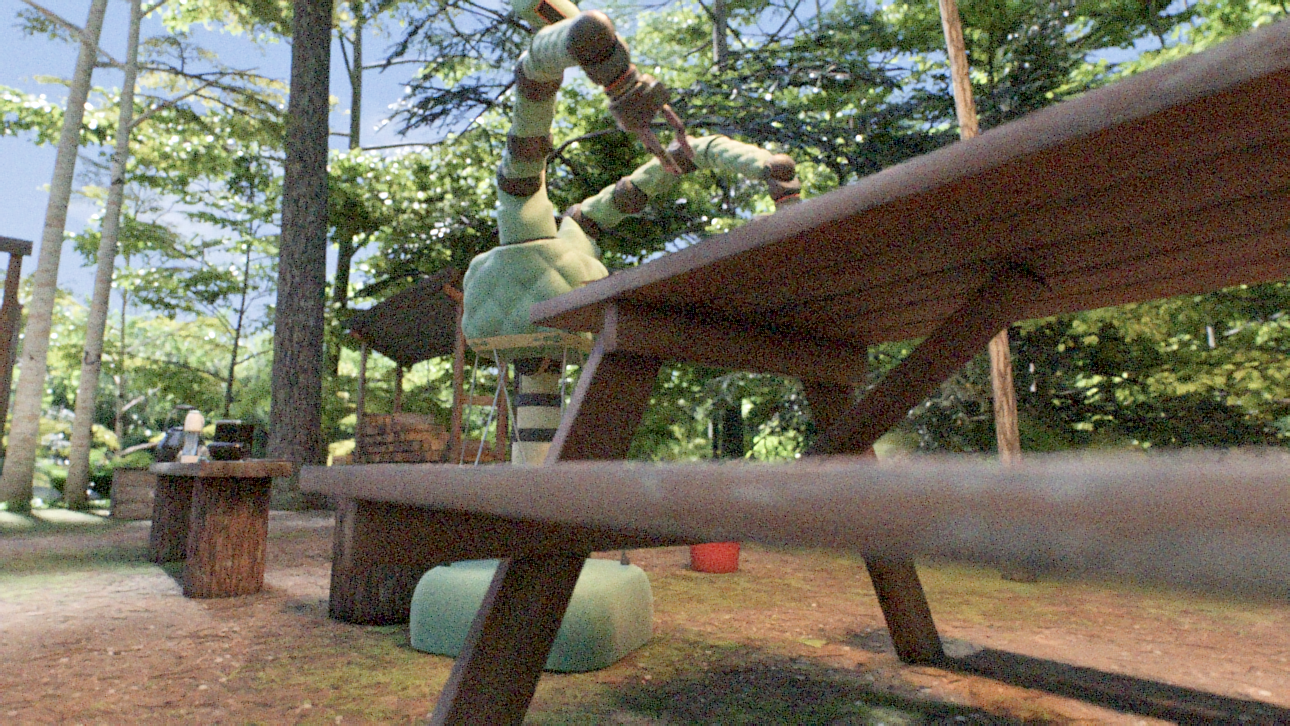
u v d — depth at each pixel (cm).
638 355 116.4
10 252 556.0
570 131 1284.9
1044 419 427.8
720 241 92.7
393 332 696.3
